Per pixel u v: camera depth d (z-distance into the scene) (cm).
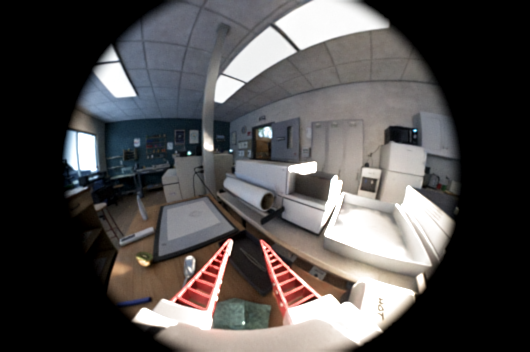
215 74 63.6
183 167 72.1
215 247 30.4
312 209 35.7
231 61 106.7
